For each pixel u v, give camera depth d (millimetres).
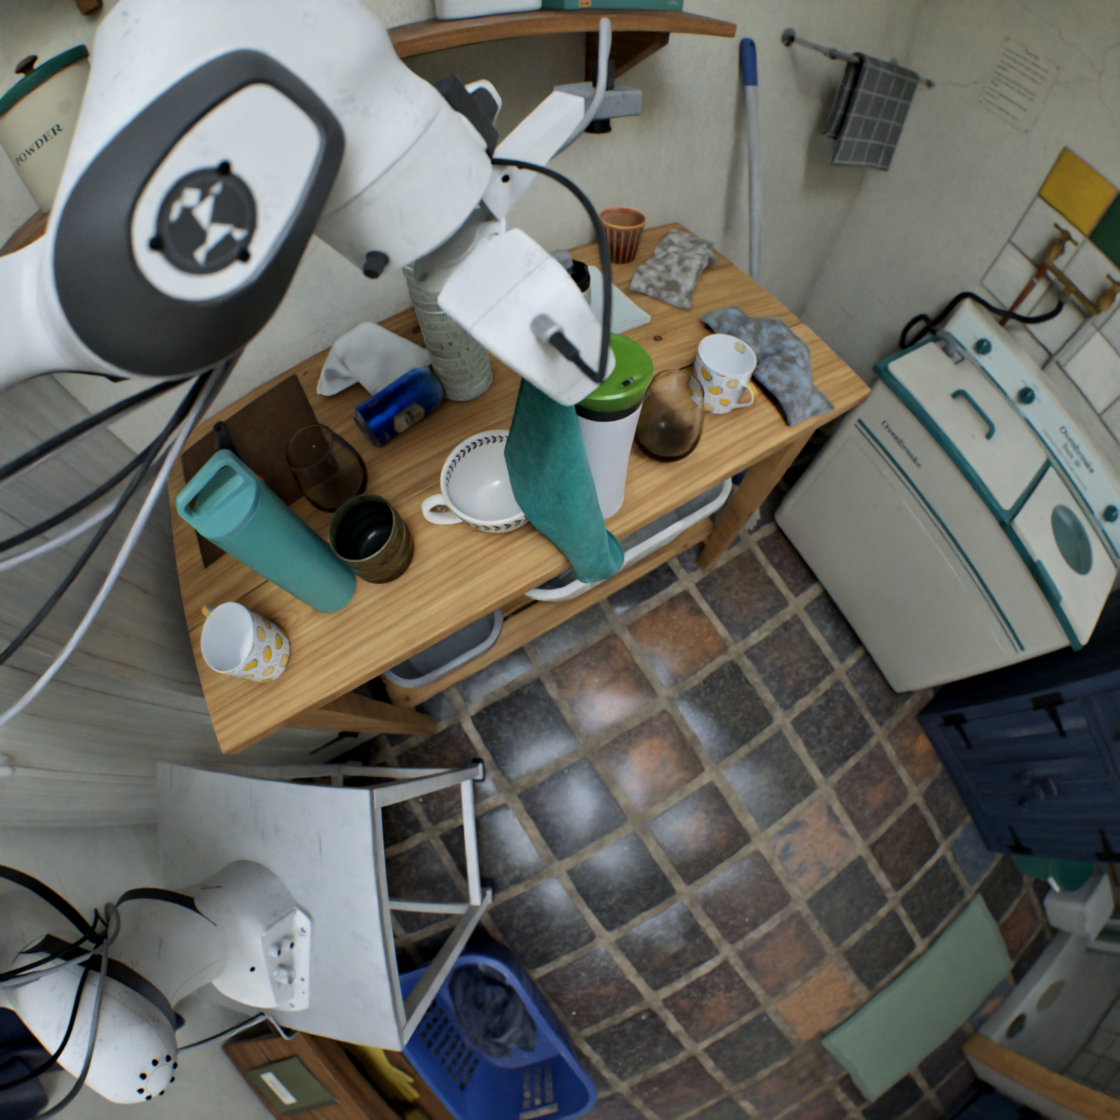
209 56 61
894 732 1278
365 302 679
